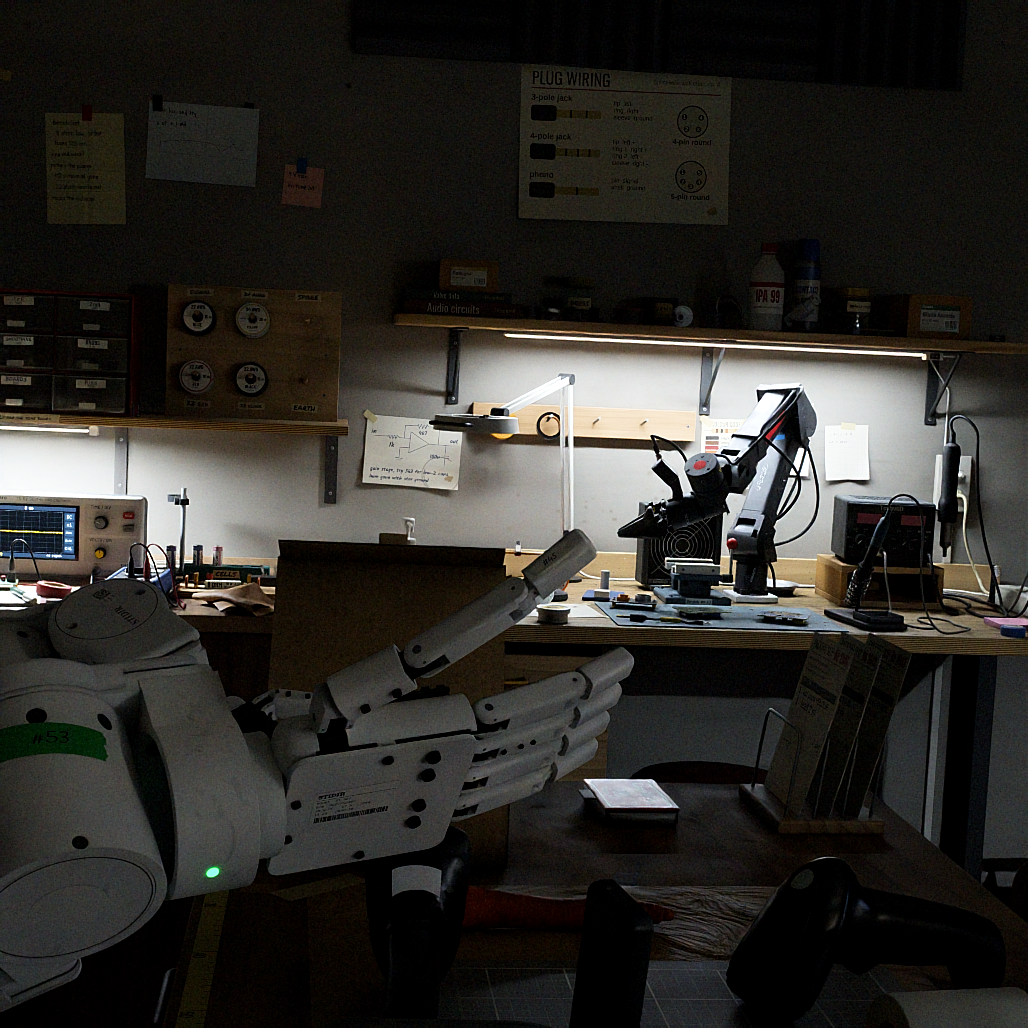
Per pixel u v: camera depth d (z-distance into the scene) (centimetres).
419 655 67.9
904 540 324.7
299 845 72.7
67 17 328.9
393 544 147.6
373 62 335.6
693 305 346.8
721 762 328.4
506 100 338.9
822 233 348.0
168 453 339.0
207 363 323.6
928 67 343.1
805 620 303.7
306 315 316.9
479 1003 104.0
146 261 334.9
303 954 111.8
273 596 299.9
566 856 136.1
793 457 331.6
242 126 333.9
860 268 349.5
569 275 343.6
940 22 343.7
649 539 334.2
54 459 336.8
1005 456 356.6
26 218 331.8
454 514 346.0
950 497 330.0
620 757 354.5
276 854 70.9
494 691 147.4
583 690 76.2
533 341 344.2
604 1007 85.9
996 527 357.9
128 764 68.5
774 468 328.0
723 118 343.5
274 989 105.6
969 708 355.8
